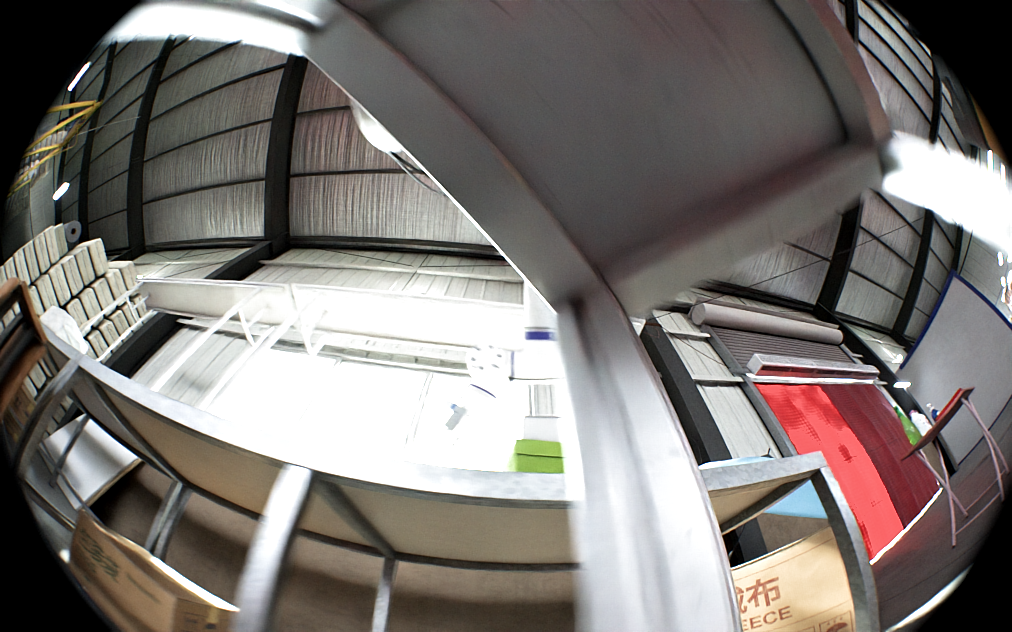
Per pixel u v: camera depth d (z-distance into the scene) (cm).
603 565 7.3
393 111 12.8
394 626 87.7
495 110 15.9
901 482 141.4
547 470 49.5
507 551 72.7
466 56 13.4
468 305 159.9
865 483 156.3
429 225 476.4
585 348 16.1
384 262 451.5
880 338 496.7
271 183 371.9
